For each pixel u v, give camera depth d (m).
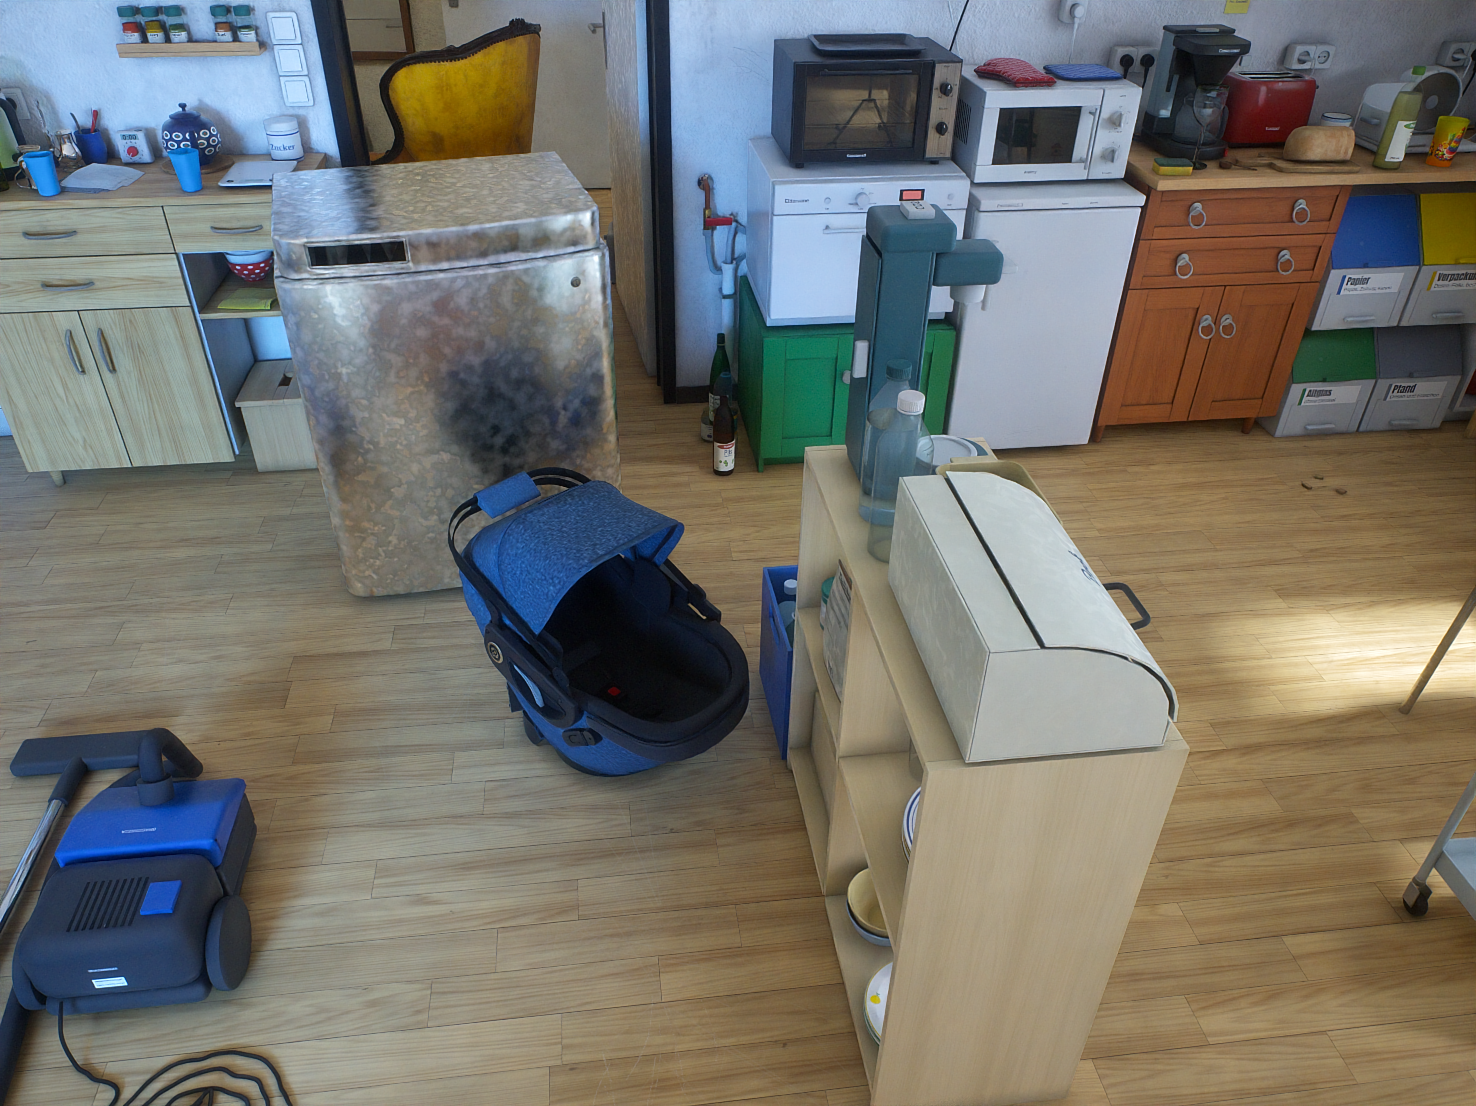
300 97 3.124
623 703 2.405
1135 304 3.293
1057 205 3.046
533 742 2.447
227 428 3.269
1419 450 3.597
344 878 2.144
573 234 2.501
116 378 3.123
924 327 1.674
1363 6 3.358
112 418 3.191
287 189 2.606
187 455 3.287
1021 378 3.355
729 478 3.416
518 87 3.734
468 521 2.769
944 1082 1.714
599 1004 1.924
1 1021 1.857
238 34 3.027
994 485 1.499
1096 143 3.081
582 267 2.521
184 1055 1.841
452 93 3.577
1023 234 3.087
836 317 3.226
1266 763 2.419
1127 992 1.951
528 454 2.722
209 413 3.219
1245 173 3.108
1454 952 2.024
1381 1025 1.902
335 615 2.831
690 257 3.551
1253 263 3.271
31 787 2.334
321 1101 1.778
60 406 3.150
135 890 1.843
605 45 4.084
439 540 2.777
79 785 2.340
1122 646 1.237
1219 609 2.880
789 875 2.158
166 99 3.098
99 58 3.019
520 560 2.138
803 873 2.162
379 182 2.659
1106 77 3.072
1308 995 1.949
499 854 2.196
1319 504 3.315
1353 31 3.398
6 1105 1.769
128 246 2.919
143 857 1.918
